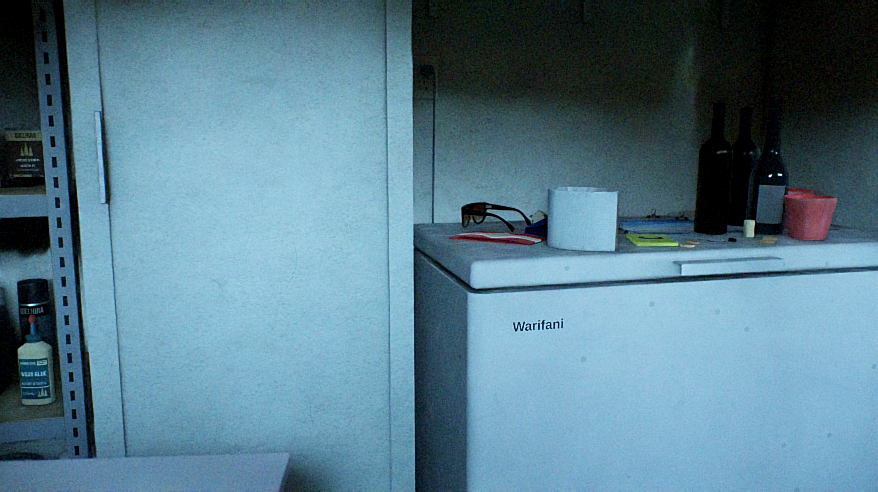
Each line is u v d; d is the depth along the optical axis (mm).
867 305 1646
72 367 1426
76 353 1424
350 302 1446
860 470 1710
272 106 1356
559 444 1497
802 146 2120
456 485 1562
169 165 1325
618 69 2136
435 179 2045
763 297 1572
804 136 2111
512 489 1485
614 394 1513
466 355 1449
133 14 1275
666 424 1556
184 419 1397
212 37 1313
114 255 1323
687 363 1547
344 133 1396
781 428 1634
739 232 1782
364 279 1446
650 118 2185
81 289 1853
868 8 1877
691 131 2225
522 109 2080
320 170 1394
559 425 1491
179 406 1391
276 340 1420
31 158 1654
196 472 974
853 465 1702
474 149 2061
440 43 1994
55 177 1370
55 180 1371
